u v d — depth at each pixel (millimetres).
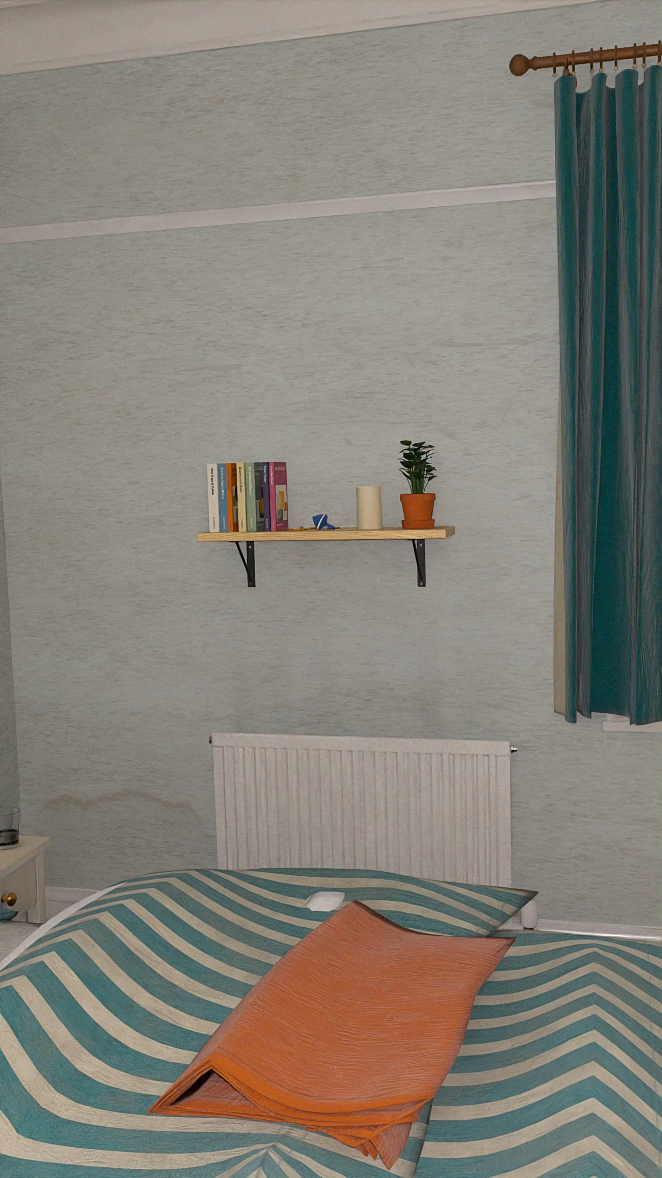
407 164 3216
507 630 3290
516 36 3109
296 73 3263
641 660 3030
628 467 3074
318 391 3348
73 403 3538
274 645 3466
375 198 3224
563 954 2075
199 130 3349
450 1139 1588
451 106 3170
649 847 3260
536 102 3115
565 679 3129
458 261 3211
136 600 3559
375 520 3220
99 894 2181
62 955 1804
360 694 3417
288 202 3287
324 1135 1512
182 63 3339
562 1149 1448
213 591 3494
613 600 3162
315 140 3270
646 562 3021
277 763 3413
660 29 3020
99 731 3638
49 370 3545
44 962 1763
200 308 3407
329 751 3375
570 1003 1843
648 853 3262
